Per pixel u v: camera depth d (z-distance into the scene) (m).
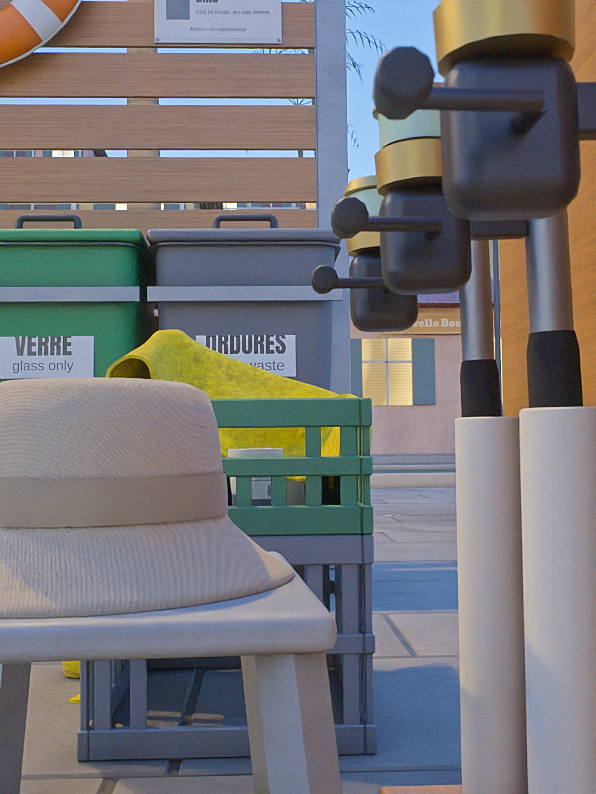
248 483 0.972
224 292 1.904
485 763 0.684
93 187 2.409
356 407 0.978
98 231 1.908
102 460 0.578
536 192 0.347
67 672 1.292
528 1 0.339
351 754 0.960
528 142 0.346
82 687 0.956
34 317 1.913
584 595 0.509
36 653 0.501
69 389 0.586
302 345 1.933
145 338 2.138
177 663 1.338
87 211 2.405
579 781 0.504
